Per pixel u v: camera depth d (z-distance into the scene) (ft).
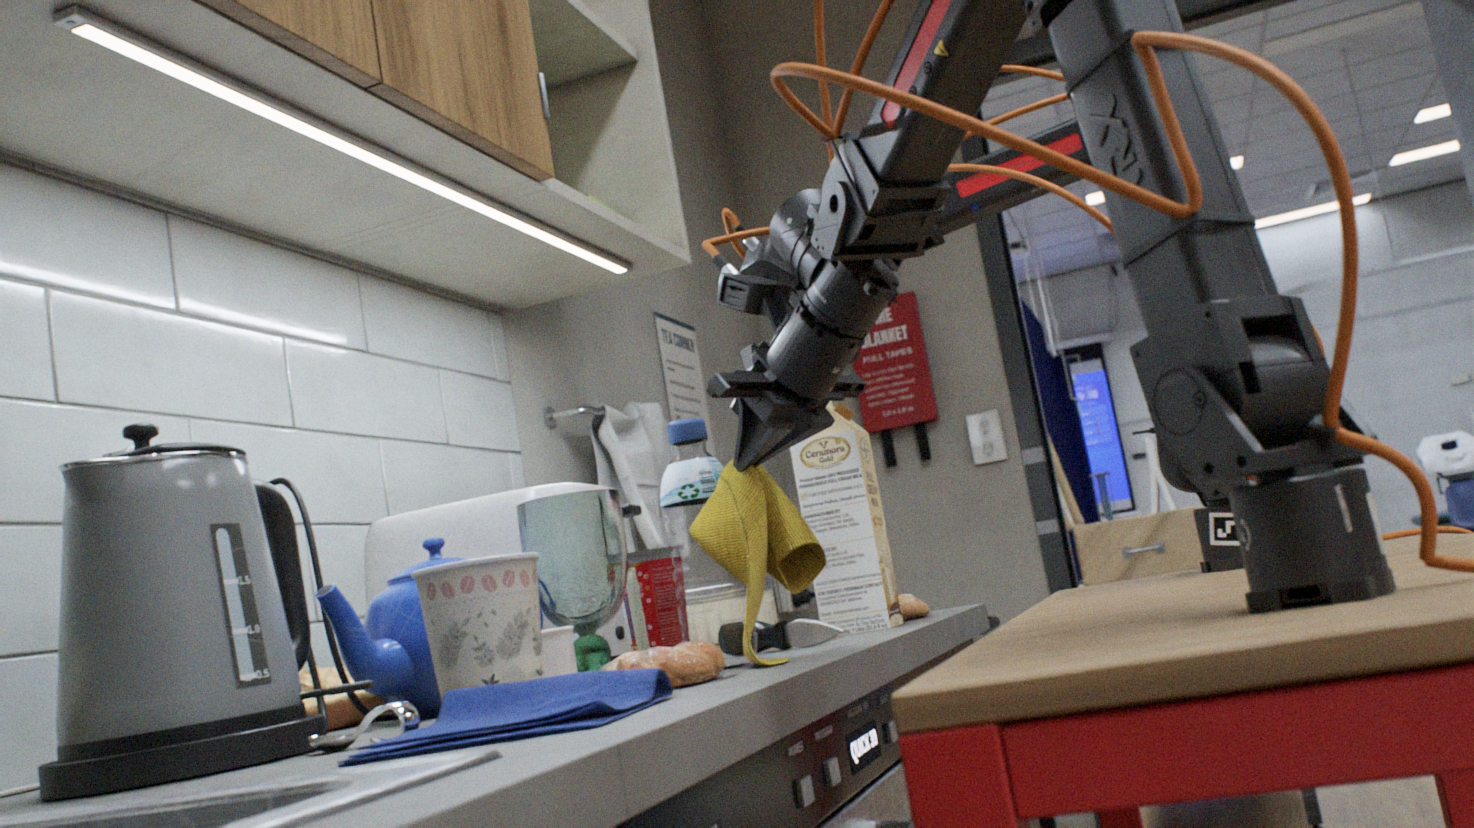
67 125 3.406
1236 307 1.990
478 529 4.088
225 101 3.422
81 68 3.117
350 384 4.813
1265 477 1.966
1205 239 2.036
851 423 4.461
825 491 4.365
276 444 4.344
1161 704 1.552
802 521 3.339
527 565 2.940
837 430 4.377
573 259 5.428
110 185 3.845
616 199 5.905
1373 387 38.545
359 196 4.280
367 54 3.439
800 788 2.787
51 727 3.291
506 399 5.938
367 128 3.747
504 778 1.630
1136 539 13.259
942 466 9.517
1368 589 1.844
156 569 2.721
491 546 4.062
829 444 4.375
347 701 3.651
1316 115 1.747
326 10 3.294
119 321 3.791
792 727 2.602
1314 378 2.001
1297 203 37.766
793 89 10.144
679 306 8.426
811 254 3.115
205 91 3.345
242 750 2.667
